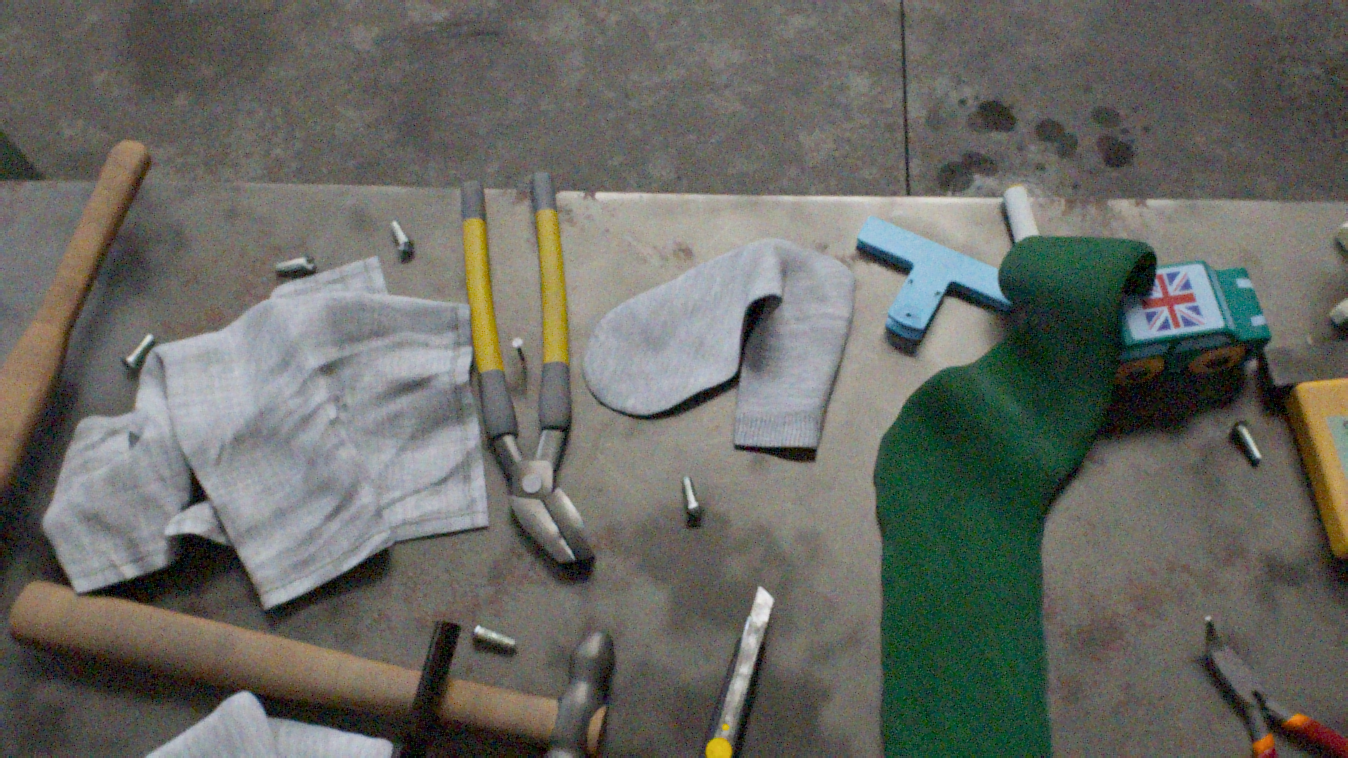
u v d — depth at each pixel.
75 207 0.719
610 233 0.708
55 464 0.650
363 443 0.650
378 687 0.577
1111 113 1.851
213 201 0.720
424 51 1.915
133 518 0.606
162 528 0.609
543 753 0.585
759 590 0.614
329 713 0.594
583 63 1.903
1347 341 0.654
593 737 0.566
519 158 1.829
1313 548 0.624
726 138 1.841
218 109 1.872
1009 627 0.600
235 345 0.669
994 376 0.656
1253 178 1.799
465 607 0.615
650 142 1.839
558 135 1.846
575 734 0.563
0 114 1.875
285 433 0.623
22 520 0.637
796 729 0.588
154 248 0.706
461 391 0.650
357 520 0.615
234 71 1.903
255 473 0.625
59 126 1.863
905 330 0.676
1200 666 0.599
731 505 0.636
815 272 0.690
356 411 0.653
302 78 1.895
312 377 0.623
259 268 0.700
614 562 0.624
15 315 0.689
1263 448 0.647
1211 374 0.666
